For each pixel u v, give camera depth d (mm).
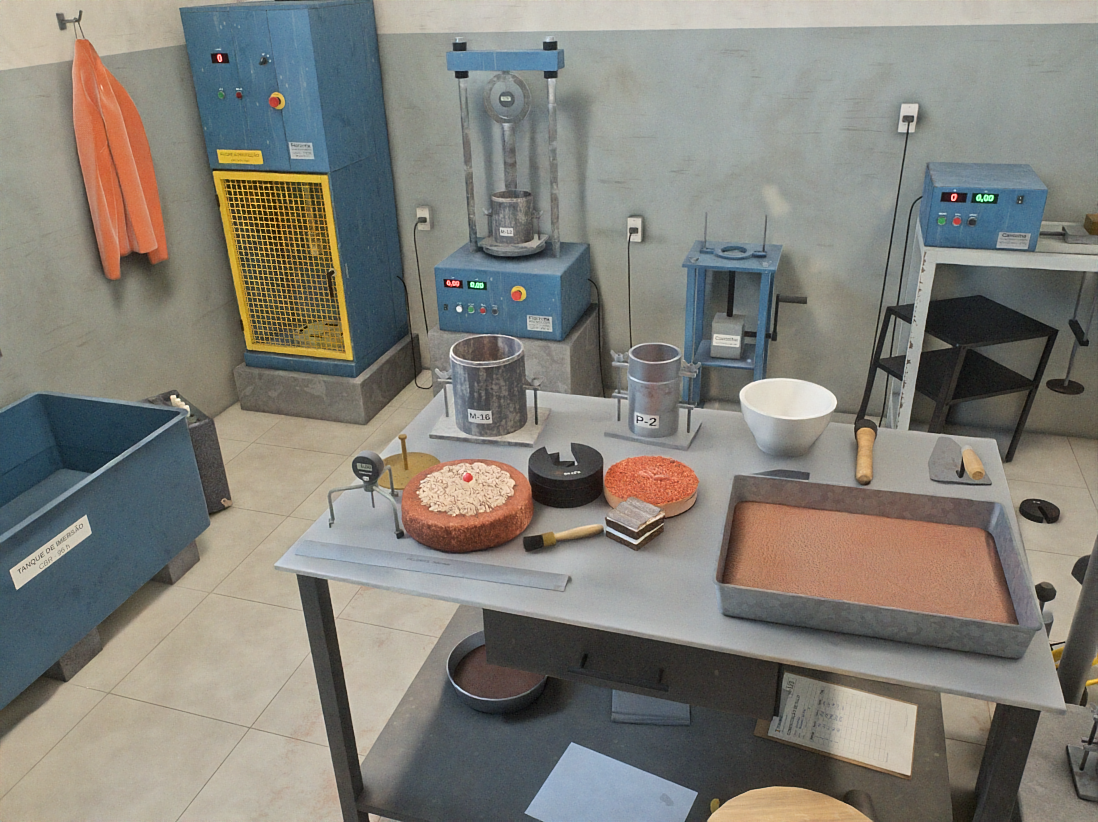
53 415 3006
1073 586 2713
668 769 1933
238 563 2967
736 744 1988
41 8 2886
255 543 3068
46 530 2340
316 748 2251
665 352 1959
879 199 3364
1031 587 1470
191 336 3741
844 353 3660
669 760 1955
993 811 1385
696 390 3848
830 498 1653
